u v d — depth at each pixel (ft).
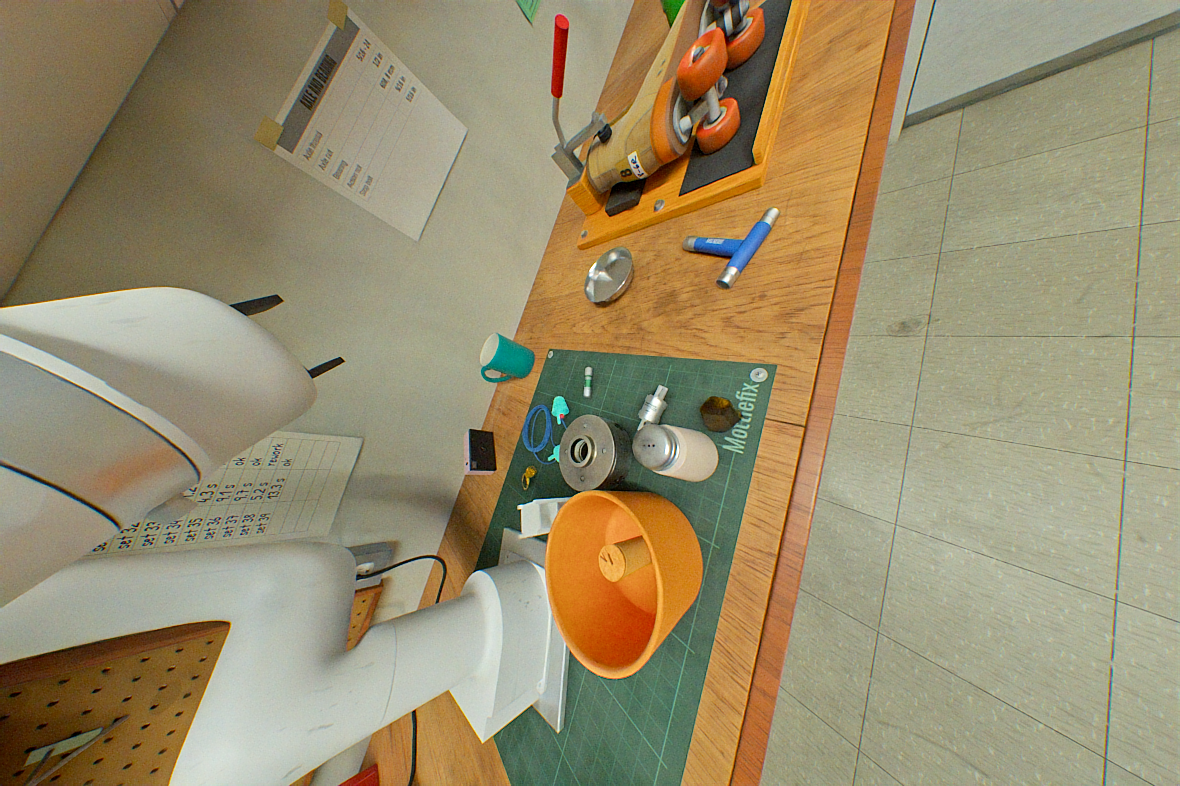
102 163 0.950
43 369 0.237
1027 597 1.913
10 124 0.720
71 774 1.041
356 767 1.855
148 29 0.932
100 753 1.081
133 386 0.289
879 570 2.391
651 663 0.844
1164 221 1.982
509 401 1.969
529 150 2.106
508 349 1.707
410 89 1.522
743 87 1.230
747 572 0.758
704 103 1.102
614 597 0.889
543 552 1.242
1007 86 2.717
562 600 0.781
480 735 0.873
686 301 1.172
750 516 0.792
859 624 2.377
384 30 1.417
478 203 1.888
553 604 0.757
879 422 2.660
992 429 2.214
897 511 2.421
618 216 1.622
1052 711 1.749
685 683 0.771
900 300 2.820
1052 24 2.225
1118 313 1.997
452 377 1.935
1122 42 2.311
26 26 0.677
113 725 1.077
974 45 2.433
